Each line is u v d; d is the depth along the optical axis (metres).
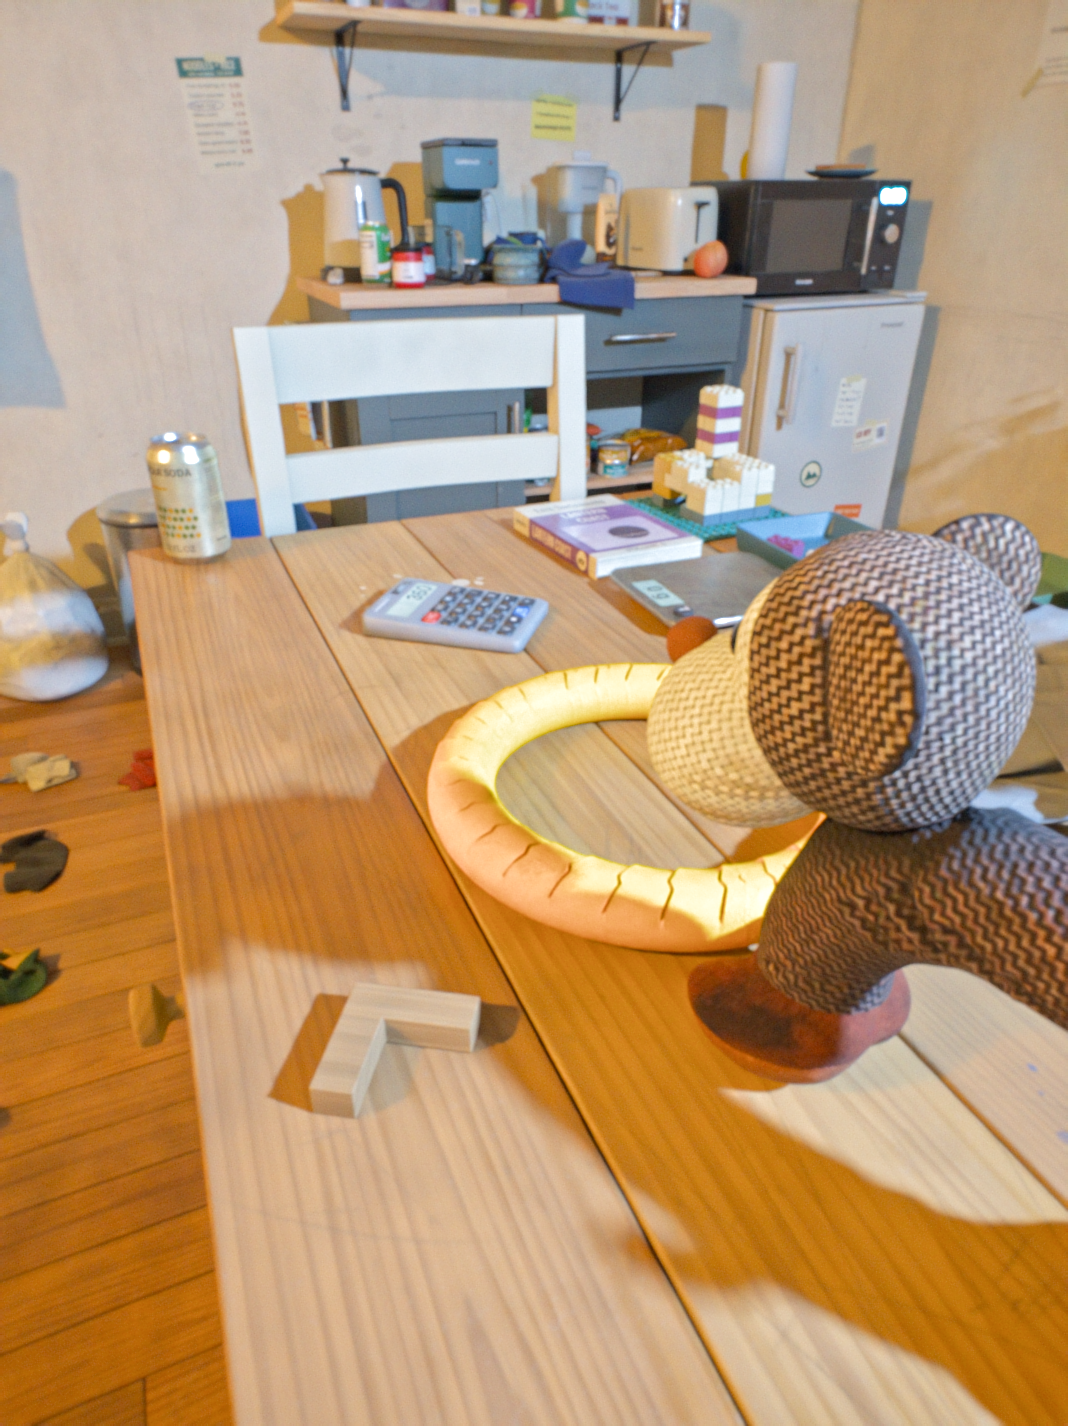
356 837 0.554
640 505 1.135
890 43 2.519
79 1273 1.067
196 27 2.050
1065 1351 0.312
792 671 0.298
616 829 0.562
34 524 2.358
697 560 0.929
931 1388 0.302
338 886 0.514
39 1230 1.111
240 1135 0.379
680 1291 0.327
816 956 0.358
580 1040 0.421
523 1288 0.327
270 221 2.263
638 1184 0.361
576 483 1.183
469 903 0.505
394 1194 0.357
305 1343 0.312
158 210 2.167
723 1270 0.333
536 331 1.102
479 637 0.777
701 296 2.241
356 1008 0.416
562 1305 0.322
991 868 0.295
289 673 0.745
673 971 0.459
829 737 0.295
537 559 0.983
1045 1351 0.312
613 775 0.615
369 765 0.624
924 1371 0.306
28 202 2.071
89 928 1.560
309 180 2.257
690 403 2.552
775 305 2.264
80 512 2.386
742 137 2.621
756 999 0.383
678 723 0.341
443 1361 0.307
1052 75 2.129
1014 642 0.290
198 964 0.462
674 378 2.603
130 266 2.194
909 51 2.468
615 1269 0.332
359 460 1.080
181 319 2.282
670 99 2.500
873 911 0.327
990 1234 0.345
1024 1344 0.313
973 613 0.285
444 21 2.043
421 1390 0.300
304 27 2.104
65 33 1.973
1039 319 2.260
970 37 2.301
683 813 0.580
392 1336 0.313
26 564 2.188
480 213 2.196
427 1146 0.374
